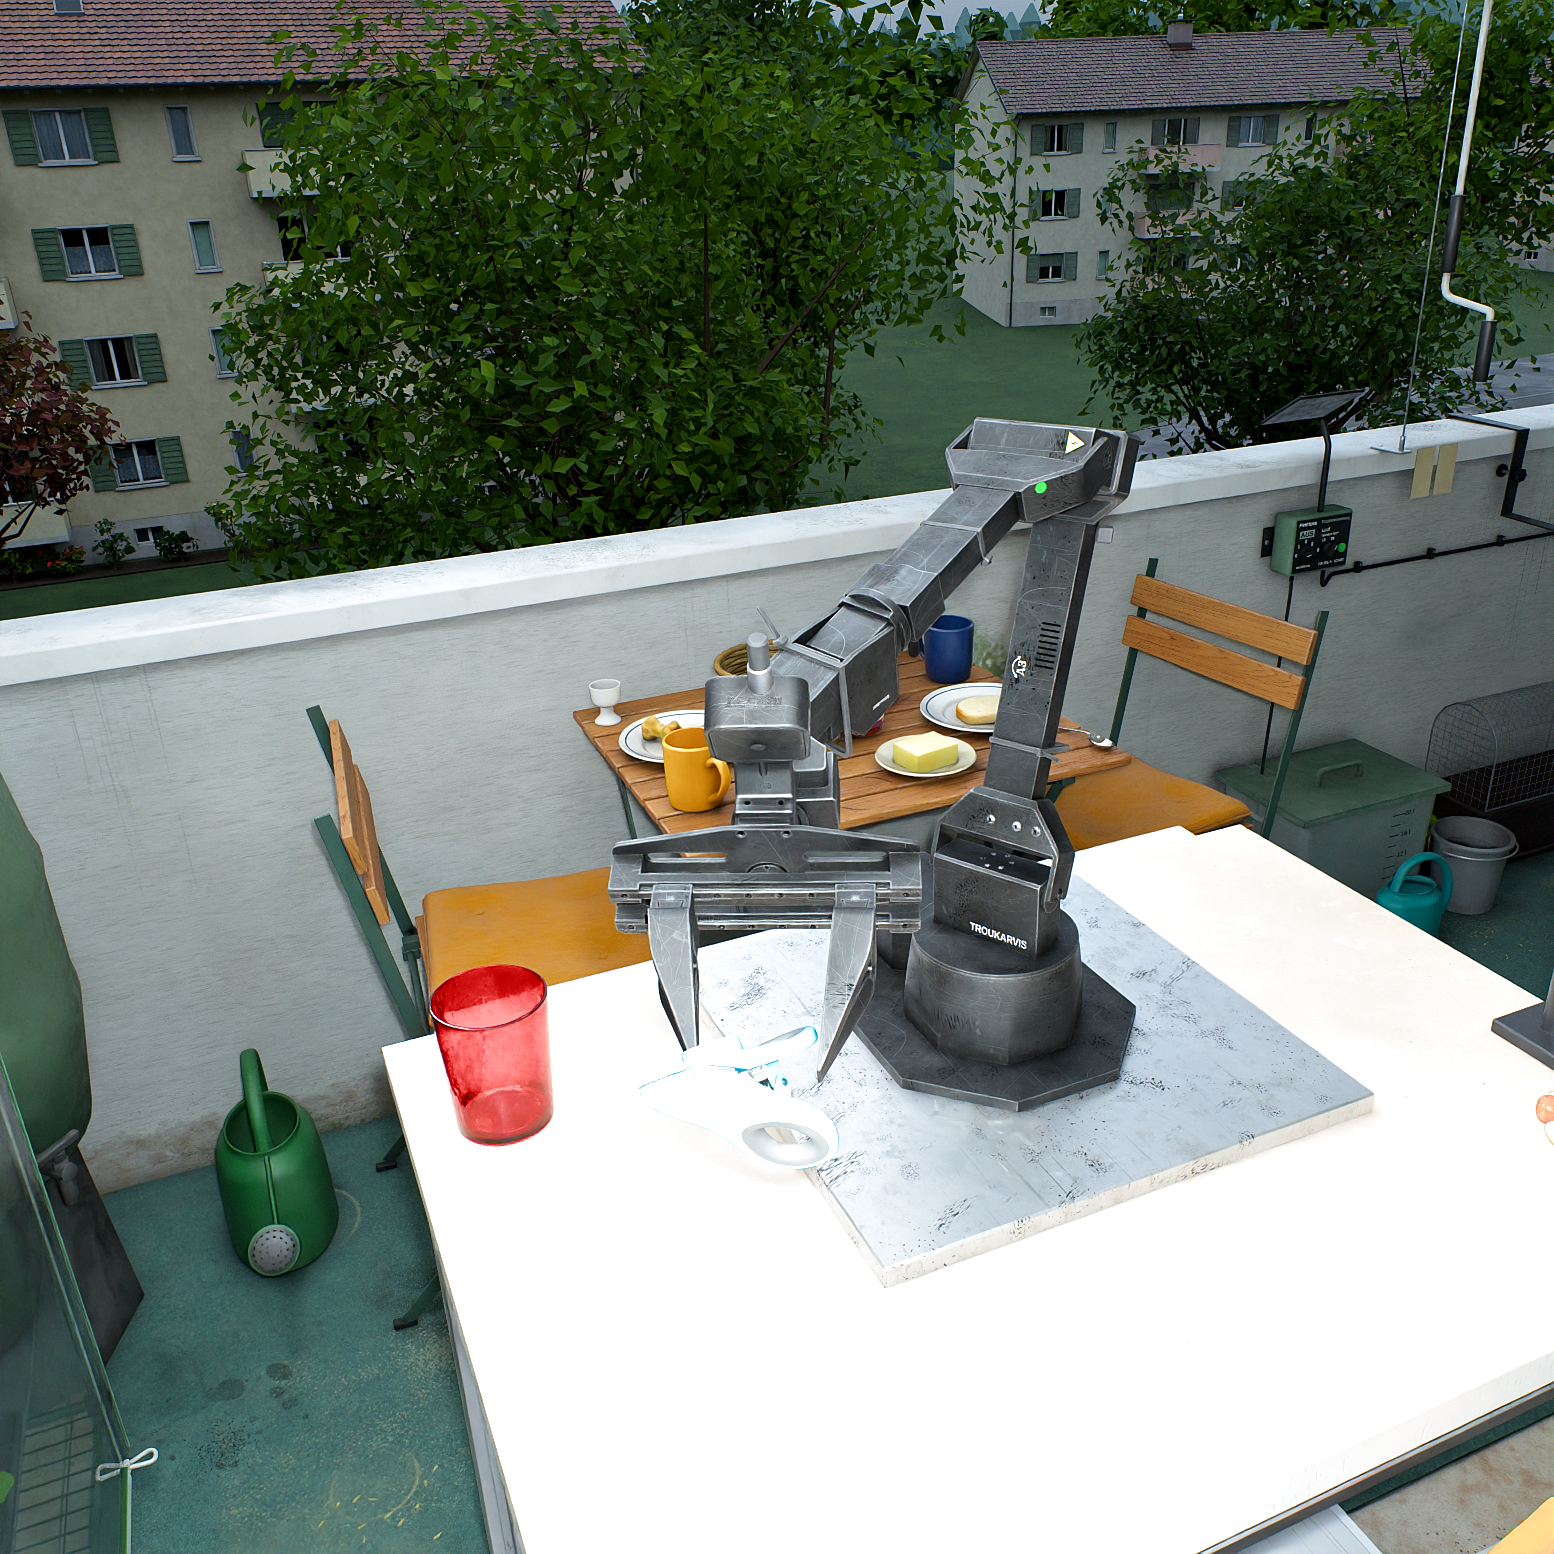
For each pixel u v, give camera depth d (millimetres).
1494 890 2906
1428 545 2927
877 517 2405
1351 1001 1097
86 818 2060
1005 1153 922
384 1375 1922
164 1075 2259
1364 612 2927
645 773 1986
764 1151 613
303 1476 1779
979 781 1918
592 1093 1027
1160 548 2654
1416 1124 959
